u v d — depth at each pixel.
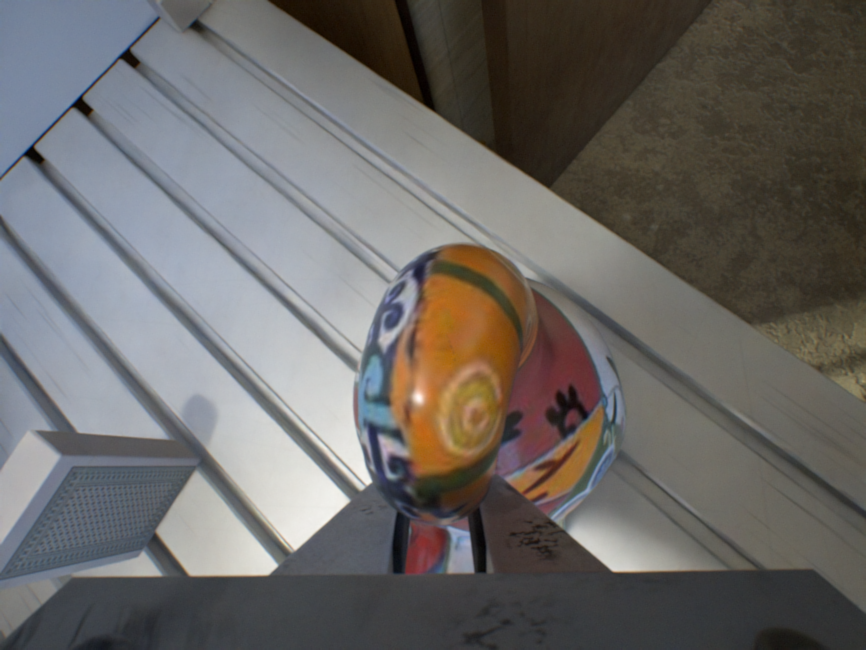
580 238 0.275
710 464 0.237
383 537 0.101
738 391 0.243
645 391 0.250
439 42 0.770
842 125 0.990
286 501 0.268
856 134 0.981
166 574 0.271
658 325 0.257
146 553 0.275
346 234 0.315
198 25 0.380
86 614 0.051
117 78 0.365
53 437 0.206
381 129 0.315
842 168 0.970
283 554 0.271
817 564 0.220
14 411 0.311
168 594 0.054
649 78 1.088
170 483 0.267
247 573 0.263
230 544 0.268
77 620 0.050
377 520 0.108
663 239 0.997
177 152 0.338
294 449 0.274
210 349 0.300
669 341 0.254
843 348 0.894
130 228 0.330
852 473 0.226
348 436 0.271
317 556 0.094
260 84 0.340
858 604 0.214
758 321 0.930
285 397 0.283
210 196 0.325
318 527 0.262
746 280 0.951
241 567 0.264
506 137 0.768
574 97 0.844
